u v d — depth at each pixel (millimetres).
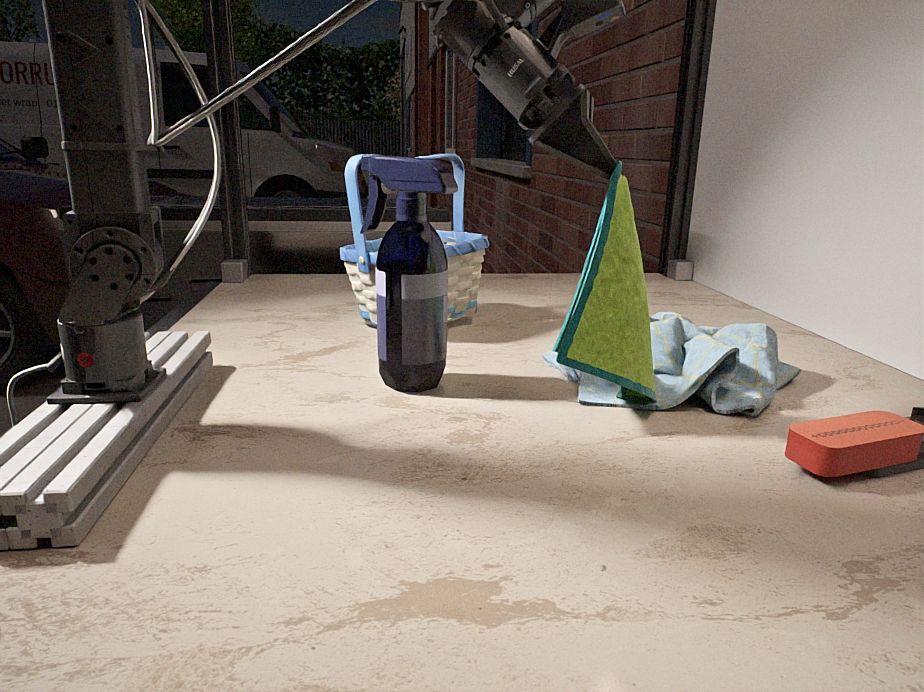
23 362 2724
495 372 734
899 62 769
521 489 484
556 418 613
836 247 881
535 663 321
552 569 393
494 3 524
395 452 537
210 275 1379
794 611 363
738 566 401
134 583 371
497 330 902
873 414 553
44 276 2627
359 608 356
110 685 302
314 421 593
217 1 1062
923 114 737
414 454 535
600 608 361
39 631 334
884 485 504
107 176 484
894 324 784
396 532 427
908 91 757
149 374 559
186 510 445
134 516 437
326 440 555
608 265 564
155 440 541
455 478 498
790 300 982
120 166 485
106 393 523
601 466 523
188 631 336
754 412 621
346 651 326
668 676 316
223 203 1152
